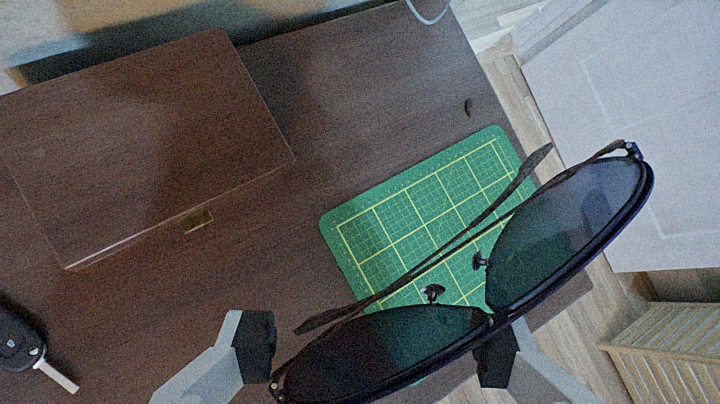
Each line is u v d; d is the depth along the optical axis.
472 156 0.583
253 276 0.466
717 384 1.289
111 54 0.465
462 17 1.750
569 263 0.125
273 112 0.510
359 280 0.499
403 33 0.590
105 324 0.415
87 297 0.415
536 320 0.566
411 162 0.554
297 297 0.476
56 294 0.407
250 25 0.538
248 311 0.146
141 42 0.469
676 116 1.326
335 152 0.524
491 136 0.599
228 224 0.469
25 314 0.397
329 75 0.543
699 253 1.402
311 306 0.479
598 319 1.663
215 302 0.449
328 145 0.523
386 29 0.583
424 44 0.598
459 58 0.612
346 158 0.527
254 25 0.543
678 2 1.227
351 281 0.496
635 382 1.558
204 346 0.438
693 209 1.374
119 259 0.418
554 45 1.609
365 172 0.532
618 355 1.568
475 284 0.545
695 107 1.273
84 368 0.403
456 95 0.597
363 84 0.555
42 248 0.411
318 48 0.545
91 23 0.407
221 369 0.130
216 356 0.129
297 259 0.484
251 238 0.473
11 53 0.396
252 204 0.481
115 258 0.402
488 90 0.617
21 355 0.377
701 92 1.252
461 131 0.588
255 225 0.477
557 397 0.118
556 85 1.658
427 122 0.574
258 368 0.138
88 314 0.412
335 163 0.522
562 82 1.631
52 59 0.429
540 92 1.733
